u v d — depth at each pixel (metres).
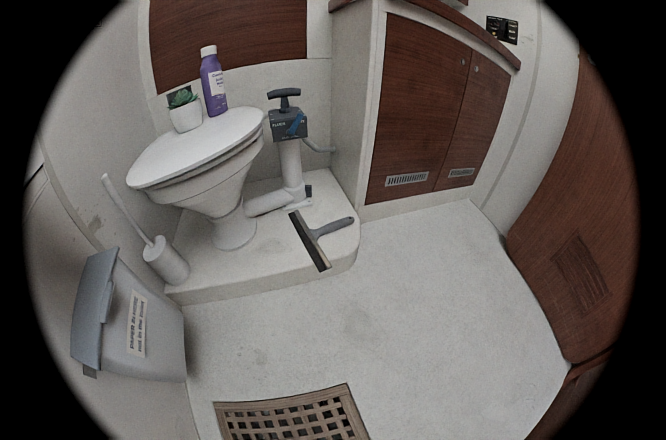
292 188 0.641
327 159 0.851
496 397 0.275
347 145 0.623
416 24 0.268
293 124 0.426
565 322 0.295
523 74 0.341
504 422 0.187
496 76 0.399
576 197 0.277
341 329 0.504
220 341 0.449
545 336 0.358
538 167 0.471
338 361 0.439
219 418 0.277
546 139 0.385
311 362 0.435
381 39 0.302
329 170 0.863
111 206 0.260
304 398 0.362
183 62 0.347
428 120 0.511
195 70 0.391
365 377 0.405
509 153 0.602
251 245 0.571
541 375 0.248
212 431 0.237
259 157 0.737
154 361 0.184
